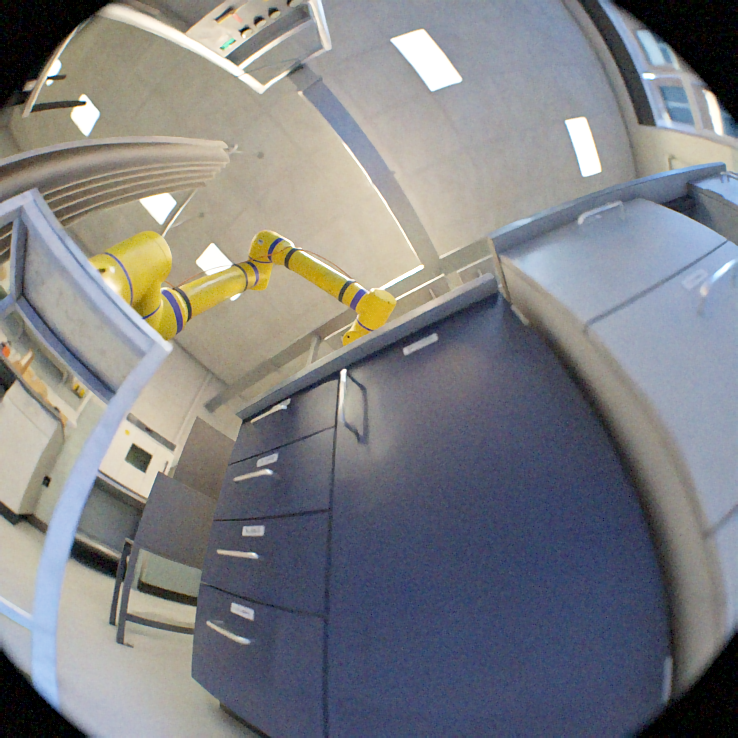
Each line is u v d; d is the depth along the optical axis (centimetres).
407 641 17.7
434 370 42.7
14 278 13.6
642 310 16.8
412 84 106.9
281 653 21.4
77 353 31.7
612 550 12.6
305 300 251.6
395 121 133.1
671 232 15.7
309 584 28.6
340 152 153.1
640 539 11.0
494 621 15.2
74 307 24.7
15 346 78.8
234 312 257.0
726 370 6.4
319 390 59.5
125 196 58.5
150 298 45.9
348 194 179.7
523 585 16.3
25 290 18.3
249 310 256.5
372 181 134.2
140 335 29.4
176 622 68.0
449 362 41.8
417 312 51.1
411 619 19.6
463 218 190.7
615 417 20.0
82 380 33.5
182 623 70.4
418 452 34.5
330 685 15.8
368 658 17.6
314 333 219.3
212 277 74.3
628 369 15.7
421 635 17.6
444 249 213.3
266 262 94.4
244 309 255.3
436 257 171.6
